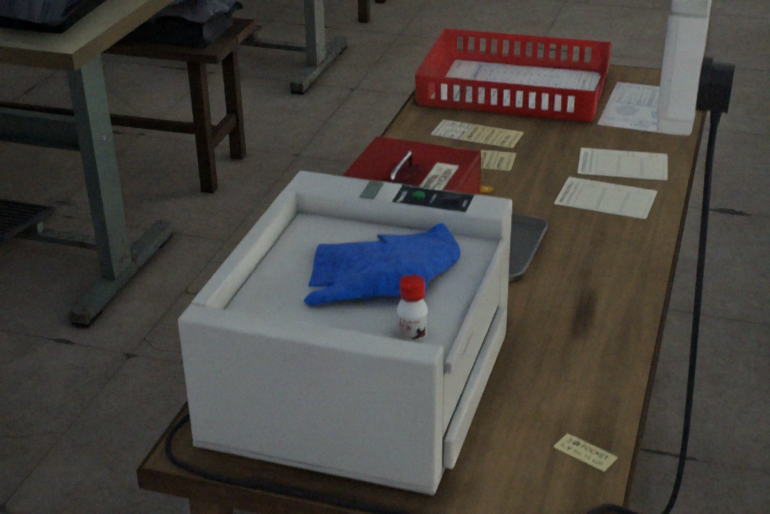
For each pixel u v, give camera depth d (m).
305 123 3.950
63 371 2.781
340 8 4.916
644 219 1.872
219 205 3.468
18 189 3.569
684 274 3.113
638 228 1.848
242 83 4.248
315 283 1.417
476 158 1.850
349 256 1.440
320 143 3.818
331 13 4.866
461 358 1.362
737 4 4.890
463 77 2.362
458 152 1.867
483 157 2.065
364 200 1.542
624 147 2.093
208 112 3.417
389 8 4.909
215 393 1.350
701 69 1.007
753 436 2.551
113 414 2.642
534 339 1.595
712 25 4.686
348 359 1.264
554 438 1.419
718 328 2.899
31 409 2.661
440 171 1.811
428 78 2.221
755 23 4.698
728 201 3.450
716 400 2.658
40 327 2.939
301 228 1.540
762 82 4.194
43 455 2.526
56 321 2.961
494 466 1.378
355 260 1.428
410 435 1.292
